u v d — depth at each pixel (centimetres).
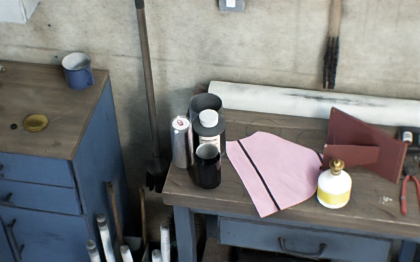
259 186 200.7
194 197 200.4
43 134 217.8
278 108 219.0
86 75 227.6
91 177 231.5
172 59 228.1
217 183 199.9
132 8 218.3
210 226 268.4
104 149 241.3
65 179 219.9
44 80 234.8
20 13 203.9
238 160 207.9
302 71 220.2
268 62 220.7
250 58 221.2
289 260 249.3
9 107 227.0
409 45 205.8
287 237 206.7
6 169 222.9
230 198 198.7
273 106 218.9
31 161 217.7
